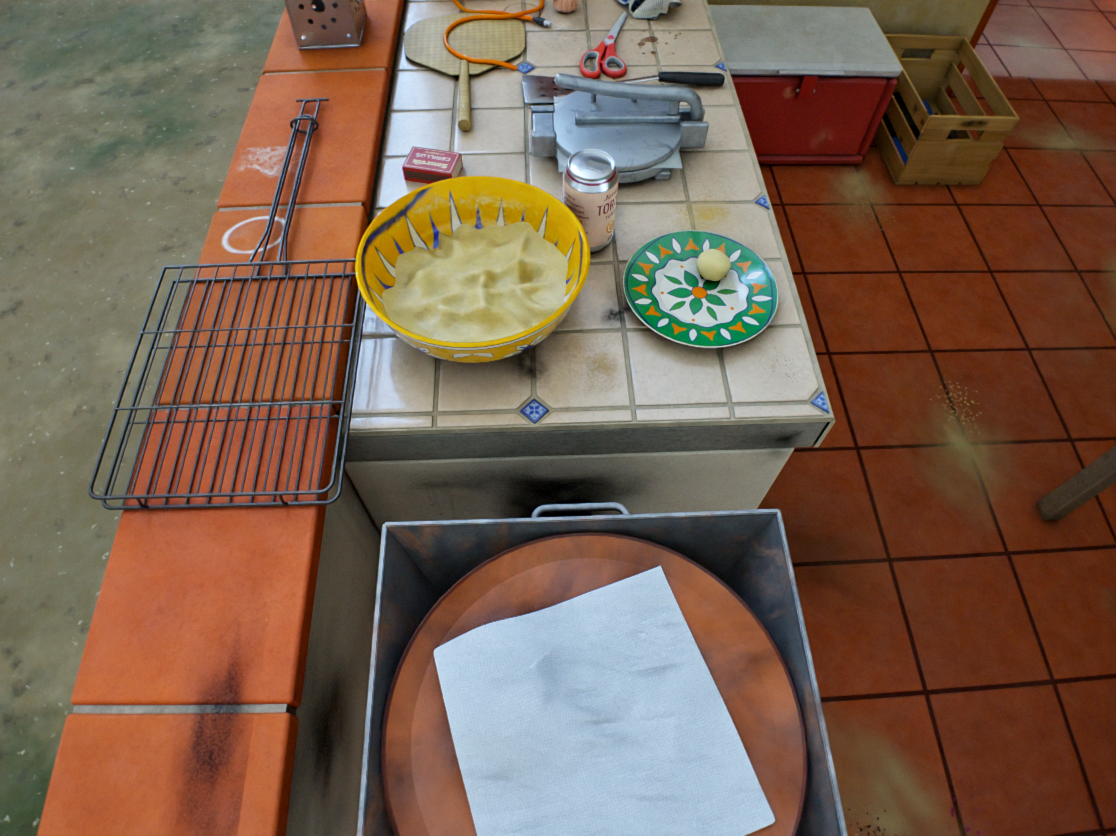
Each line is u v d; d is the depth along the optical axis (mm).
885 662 1450
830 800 515
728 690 570
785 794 525
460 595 607
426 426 761
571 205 828
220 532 662
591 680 565
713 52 1144
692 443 811
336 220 884
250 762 556
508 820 517
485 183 838
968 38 2308
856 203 2192
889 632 1483
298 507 676
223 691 585
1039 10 2877
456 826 517
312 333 788
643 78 1073
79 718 570
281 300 778
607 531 640
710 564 671
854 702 1407
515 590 614
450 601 603
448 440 783
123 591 629
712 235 891
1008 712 1394
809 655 567
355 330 757
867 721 1387
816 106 2084
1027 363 1865
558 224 824
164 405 740
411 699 563
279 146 962
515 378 794
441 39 1147
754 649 585
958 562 1566
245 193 911
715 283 864
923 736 1371
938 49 2297
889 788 1321
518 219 859
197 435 717
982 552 1580
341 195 909
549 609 601
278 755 560
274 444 713
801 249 2078
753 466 870
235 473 691
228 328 792
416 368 801
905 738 1369
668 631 594
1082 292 2006
